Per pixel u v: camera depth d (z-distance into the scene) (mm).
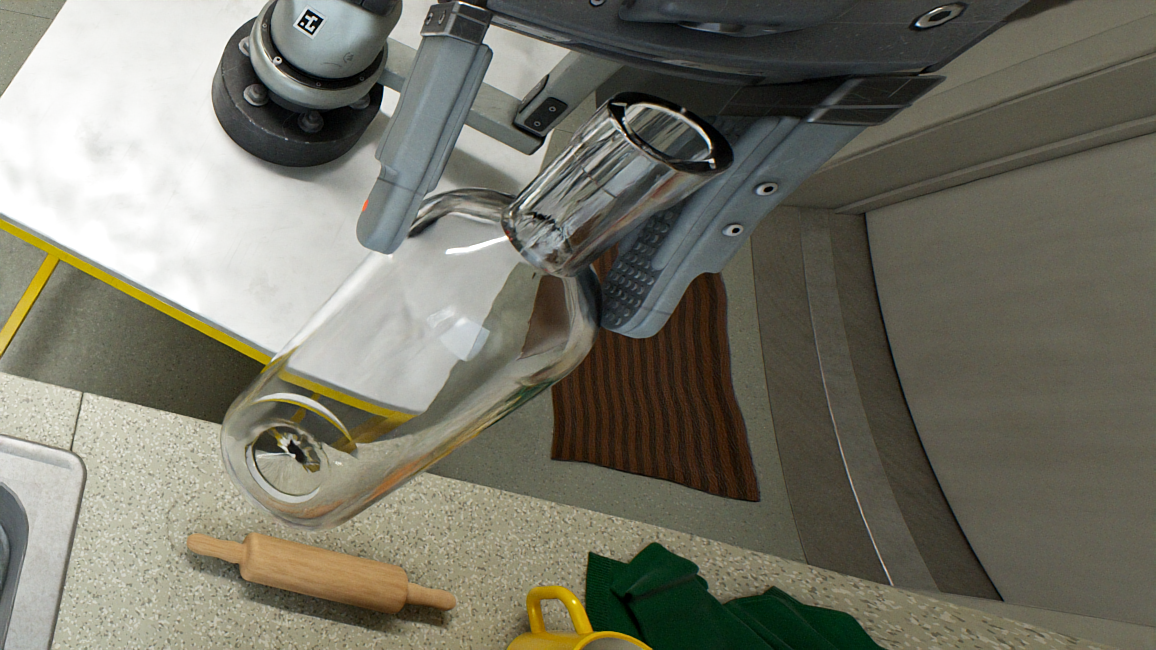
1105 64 1530
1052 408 1571
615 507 1605
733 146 238
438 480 732
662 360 1709
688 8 201
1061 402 1568
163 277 780
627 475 1628
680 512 1602
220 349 1721
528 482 1624
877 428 1669
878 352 1724
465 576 703
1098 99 1580
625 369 1701
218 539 691
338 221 801
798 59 219
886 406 1685
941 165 1709
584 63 643
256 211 805
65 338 1729
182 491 728
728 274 1786
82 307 1754
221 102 820
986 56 1636
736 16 200
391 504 725
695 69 254
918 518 1613
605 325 270
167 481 732
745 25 203
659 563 696
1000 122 1617
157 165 823
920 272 1725
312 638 686
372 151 829
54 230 797
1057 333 1593
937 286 1701
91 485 730
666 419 1663
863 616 698
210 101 849
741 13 200
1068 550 1533
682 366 1704
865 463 1643
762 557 710
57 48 872
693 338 1726
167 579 702
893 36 216
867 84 226
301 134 783
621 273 270
